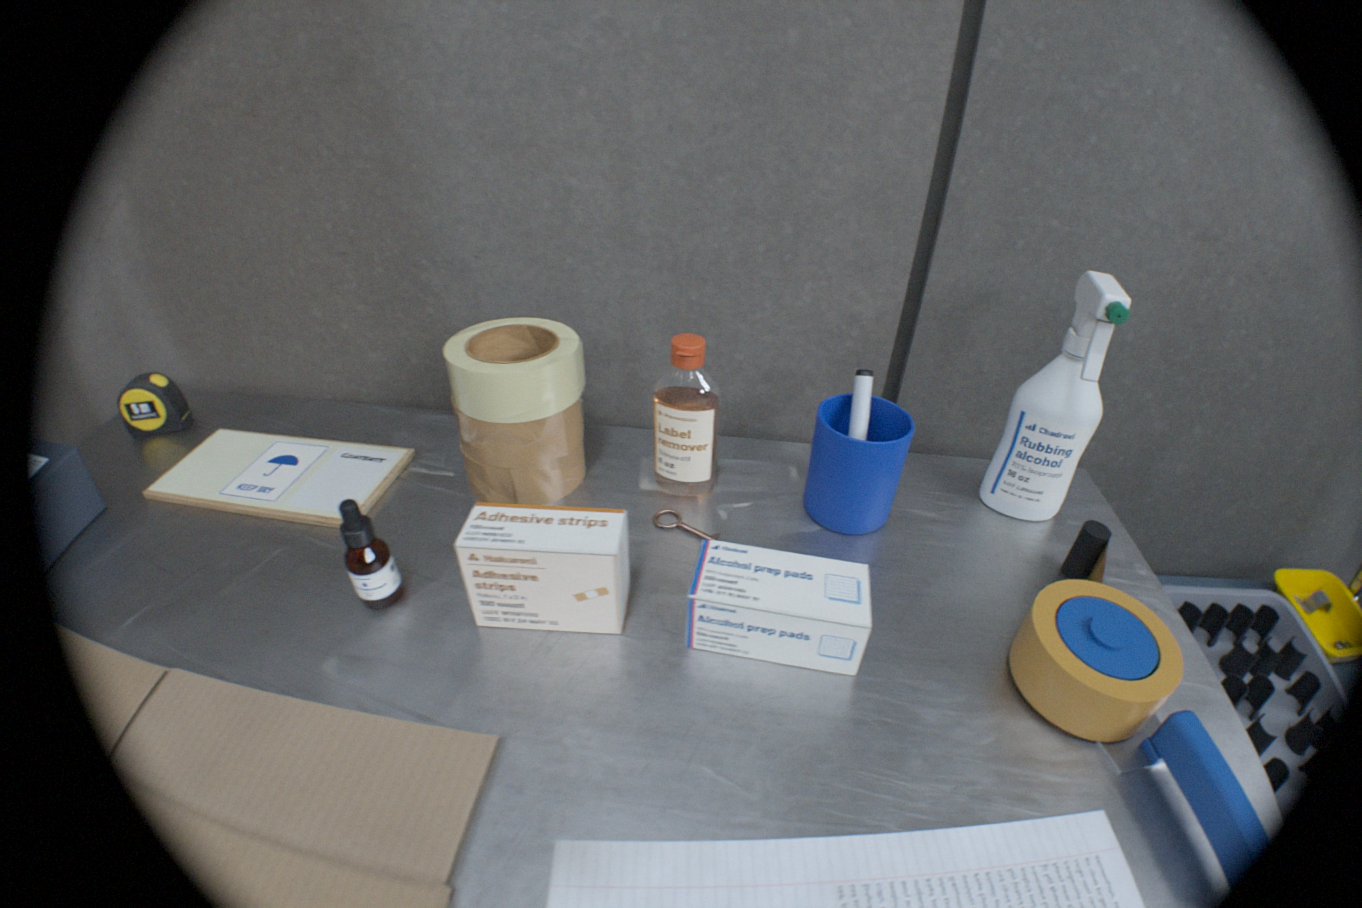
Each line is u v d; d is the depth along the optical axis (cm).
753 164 52.3
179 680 36.3
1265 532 69.8
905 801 34.6
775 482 60.6
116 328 67.3
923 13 44.5
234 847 28.0
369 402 70.3
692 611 41.1
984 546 54.1
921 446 67.2
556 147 52.8
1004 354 60.2
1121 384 60.7
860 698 40.6
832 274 57.2
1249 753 36.2
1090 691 35.6
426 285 61.3
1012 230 53.3
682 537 53.1
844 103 48.9
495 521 41.2
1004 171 50.6
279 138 53.5
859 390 53.7
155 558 46.2
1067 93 46.5
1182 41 42.7
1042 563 52.5
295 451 58.9
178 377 70.8
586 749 36.5
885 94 48.2
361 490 54.5
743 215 54.9
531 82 49.8
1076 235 52.9
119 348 69.0
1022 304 57.1
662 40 47.3
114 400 74.1
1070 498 60.8
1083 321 47.1
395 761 34.0
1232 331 56.1
